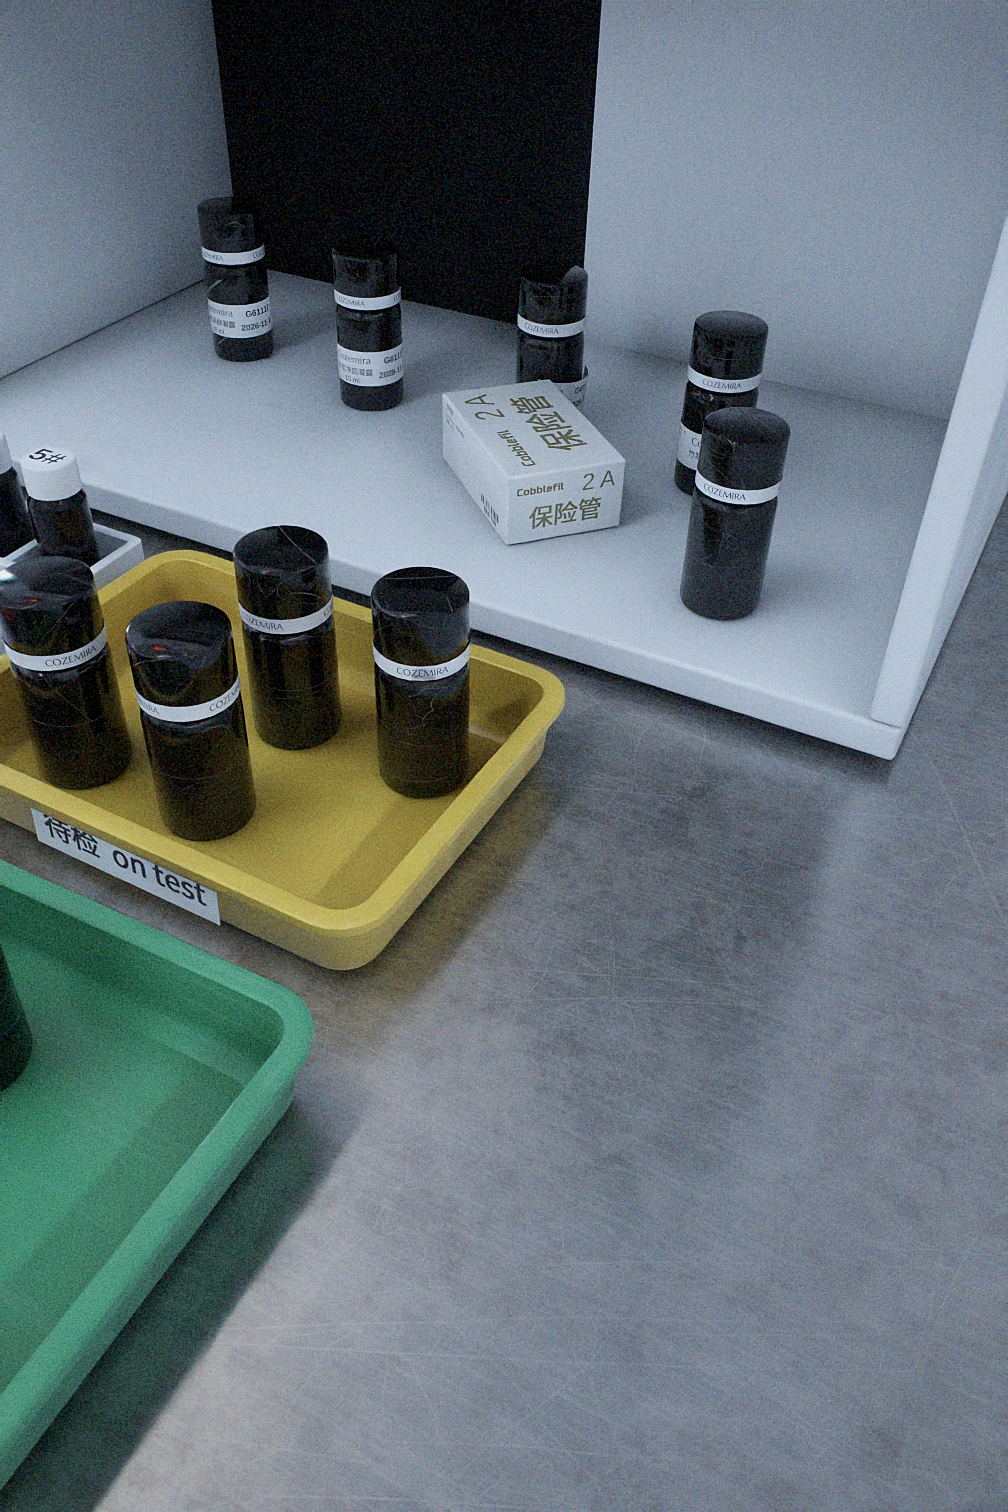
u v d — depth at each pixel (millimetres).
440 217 658
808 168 561
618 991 352
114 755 403
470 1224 297
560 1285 286
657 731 442
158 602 467
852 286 582
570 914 374
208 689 353
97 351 631
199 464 542
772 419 428
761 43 542
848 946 367
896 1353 277
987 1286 289
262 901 335
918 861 395
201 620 356
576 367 551
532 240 641
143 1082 320
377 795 406
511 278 659
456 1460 258
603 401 602
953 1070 335
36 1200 295
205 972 315
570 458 490
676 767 427
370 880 377
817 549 501
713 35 549
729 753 433
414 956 360
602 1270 289
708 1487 255
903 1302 286
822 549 501
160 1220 264
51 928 337
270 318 623
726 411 432
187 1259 289
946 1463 260
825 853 397
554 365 545
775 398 610
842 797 417
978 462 351
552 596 470
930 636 390
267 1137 314
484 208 643
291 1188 303
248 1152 299
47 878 379
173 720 356
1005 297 324
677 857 394
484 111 615
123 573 471
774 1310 283
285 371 619
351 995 348
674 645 448
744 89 555
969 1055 339
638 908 376
